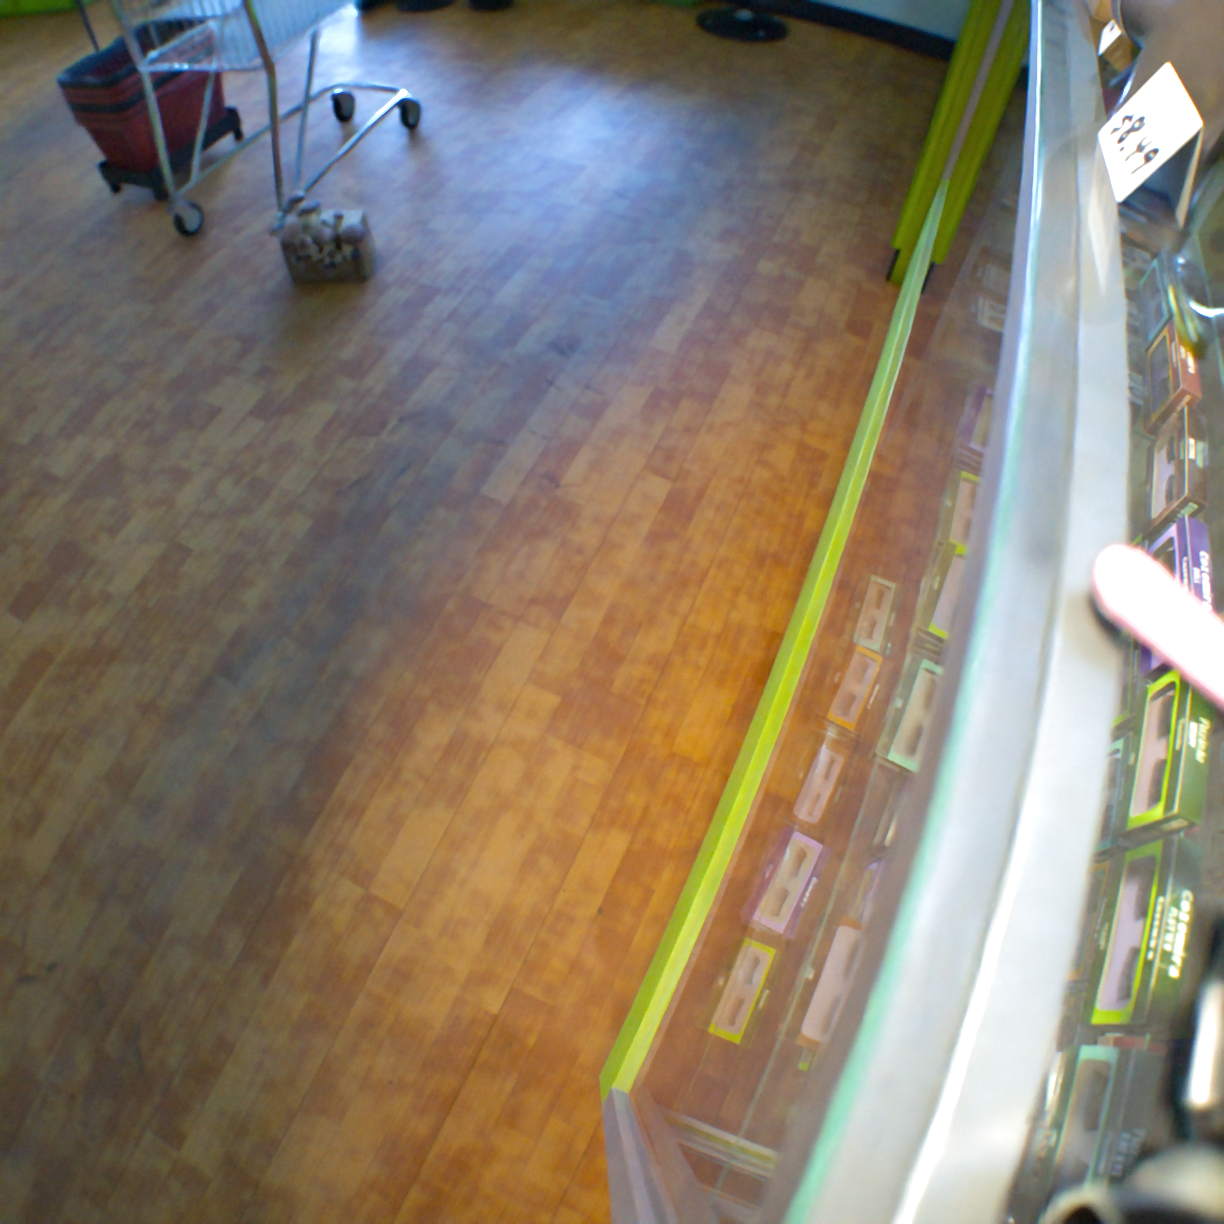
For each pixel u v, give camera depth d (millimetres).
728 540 1336
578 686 1200
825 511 1371
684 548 1326
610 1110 556
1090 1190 105
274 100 1394
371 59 2346
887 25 2469
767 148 2016
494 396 1493
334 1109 886
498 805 1106
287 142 2041
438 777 1124
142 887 1019
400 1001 964
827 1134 139
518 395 1495
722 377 1530
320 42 2461
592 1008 968
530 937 1014
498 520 1348
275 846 1062
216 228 1815
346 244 1548
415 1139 873
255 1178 830
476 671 1209
